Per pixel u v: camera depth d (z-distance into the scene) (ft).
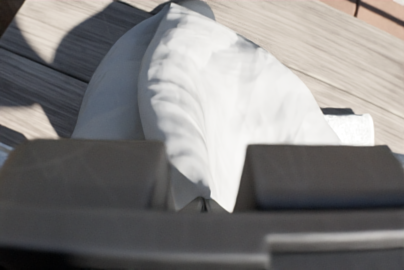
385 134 1.181
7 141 1.116
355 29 1.295
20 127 1.132
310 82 1.221
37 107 1.153
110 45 1.228
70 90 1.175
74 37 1.232
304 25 1.286
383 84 1.235
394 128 1.189
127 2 1.283
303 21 1.291
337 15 1.309
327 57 1.253
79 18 1.254
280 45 1.257
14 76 1.181
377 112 1.202
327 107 1.198
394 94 1.226
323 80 1.232
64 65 1.200
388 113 1.204
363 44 1.278
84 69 1.198
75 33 1.236
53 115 1.148
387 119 1.197
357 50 1.269
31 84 1.175
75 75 1.193
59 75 1.189
